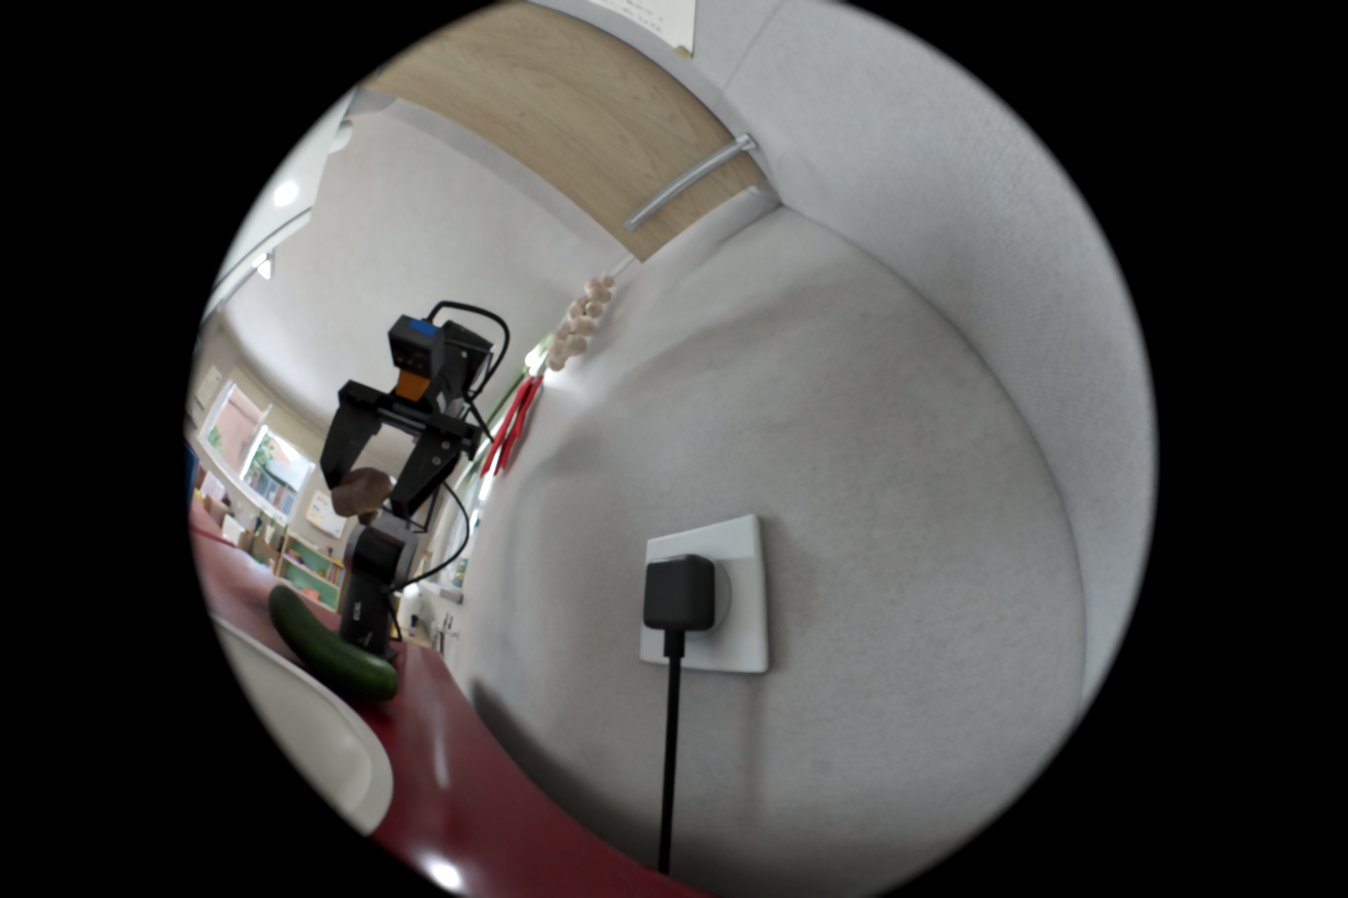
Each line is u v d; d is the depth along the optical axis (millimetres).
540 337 1290
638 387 338
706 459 207
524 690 220
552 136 236
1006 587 54
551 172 292
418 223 668
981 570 66
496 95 138
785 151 164
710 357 264
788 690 98
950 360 107
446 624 569
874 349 147
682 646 123
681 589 129
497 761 96
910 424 116
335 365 1212
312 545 1329
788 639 113
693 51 73
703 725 111
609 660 175
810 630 108
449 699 166
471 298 1059
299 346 923
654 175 312
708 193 335
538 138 234
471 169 552
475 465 1879
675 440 241
